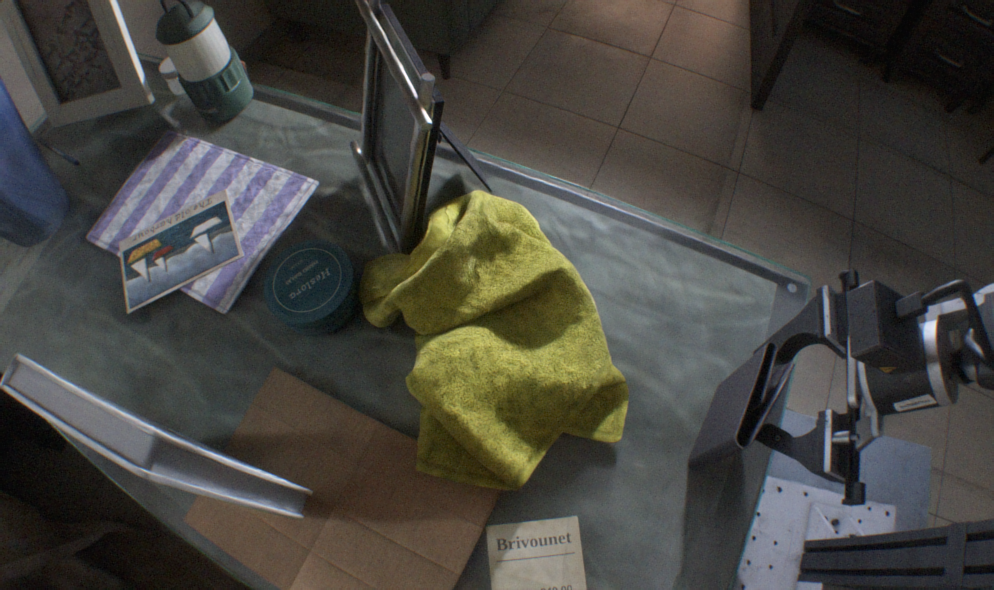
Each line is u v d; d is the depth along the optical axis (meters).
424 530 0.408
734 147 1.595
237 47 1.760
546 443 0.431
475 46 1.843
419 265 0.464
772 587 0.619
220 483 0.295
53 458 1.180
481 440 0.415
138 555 1.028
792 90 1.725
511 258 0.496
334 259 0.490
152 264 0.533
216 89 0.590
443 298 0.459
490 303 0.471
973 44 1.413
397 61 0.386
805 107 1.685
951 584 0.343
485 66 1.788
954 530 0.368
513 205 0.535
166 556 1.062
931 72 1.600
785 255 1.408
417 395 0.430
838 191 1.510
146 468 0.235
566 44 1.839
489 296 0.475
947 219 1.455
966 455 1.106
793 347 0.385
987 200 1.493
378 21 0.439
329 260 0.490
